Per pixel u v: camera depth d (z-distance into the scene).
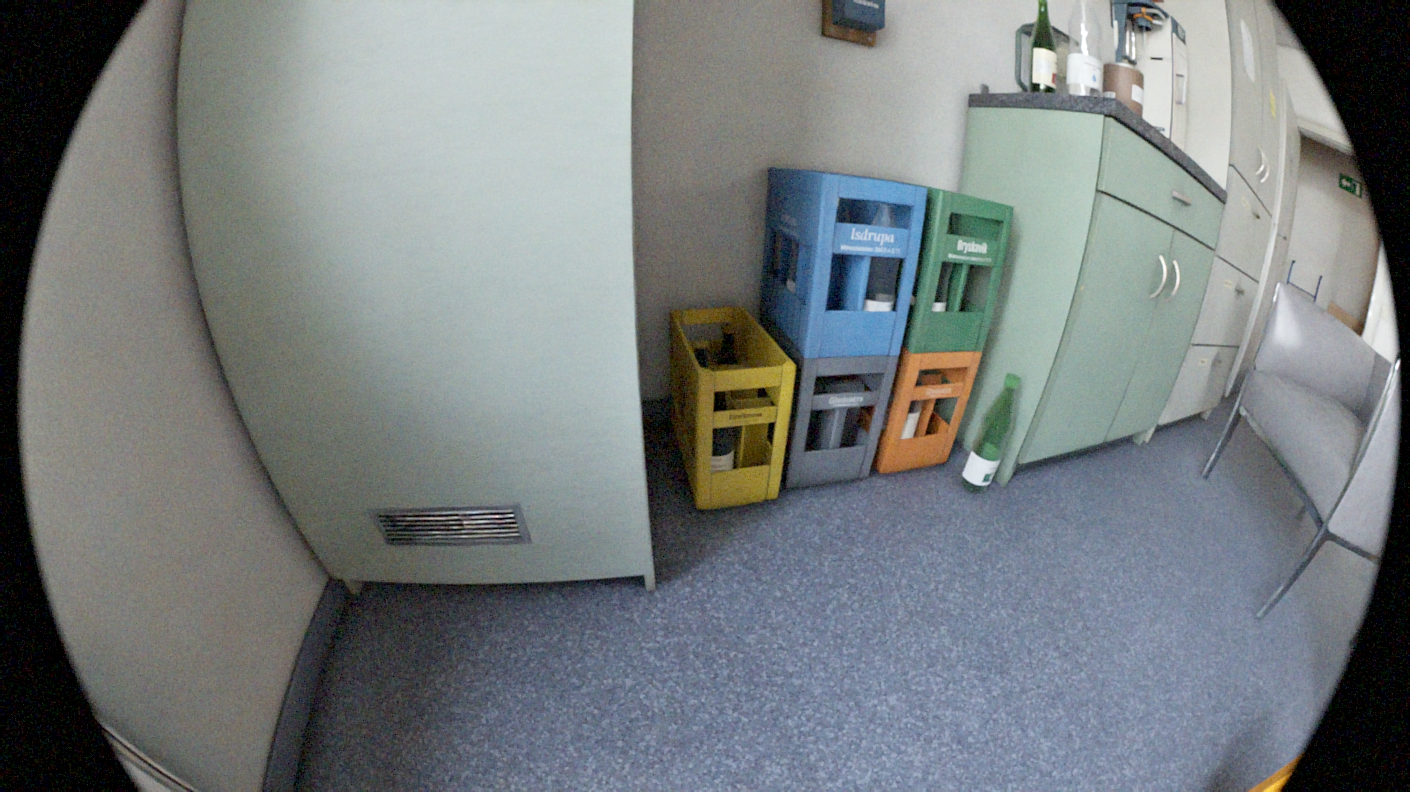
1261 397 0.627
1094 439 0.927
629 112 0.354
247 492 0.408
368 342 0.404
